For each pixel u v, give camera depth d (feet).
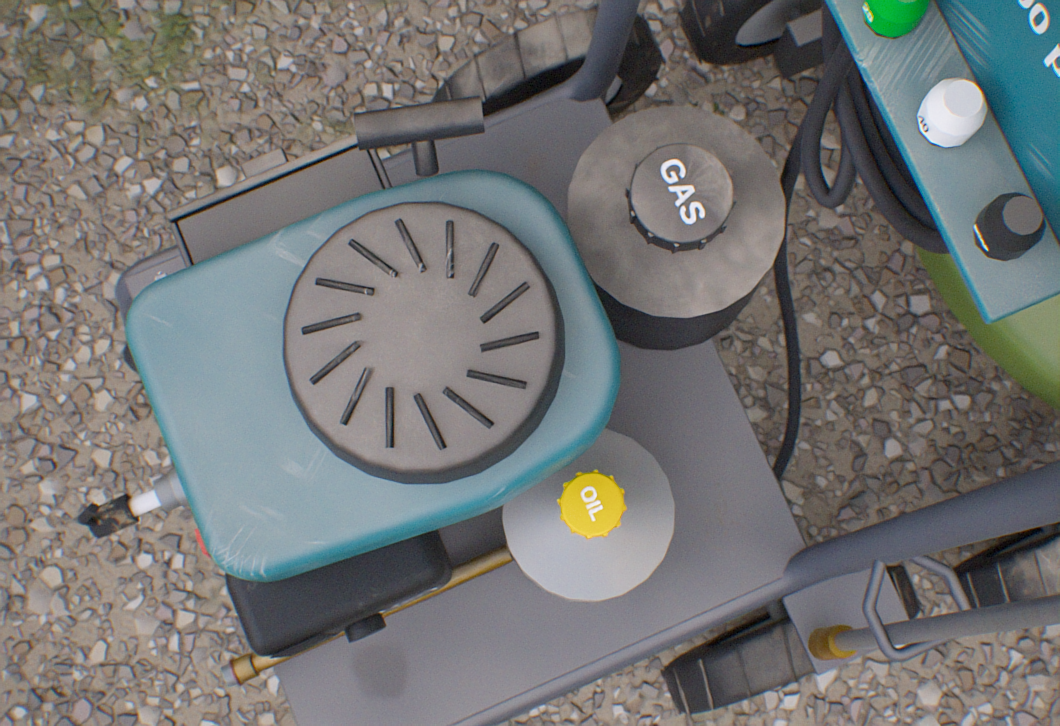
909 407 3.979
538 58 3.475
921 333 4.016
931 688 3.833
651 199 2.823
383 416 2.559
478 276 2.594
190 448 2.639
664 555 2.977
